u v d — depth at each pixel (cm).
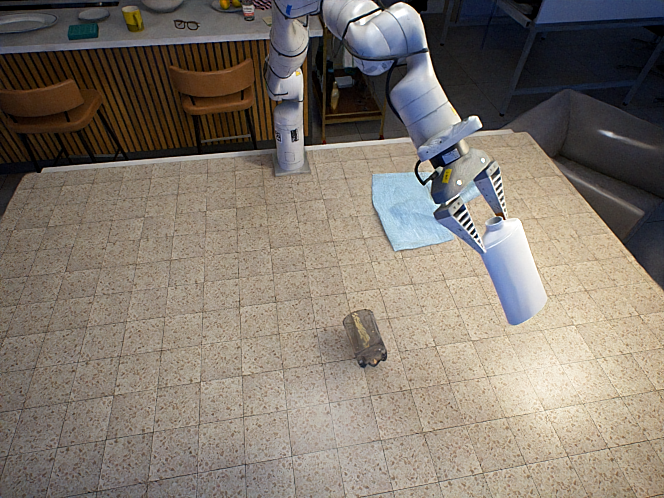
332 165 142.6
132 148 271.1
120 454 80.9
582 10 273.3
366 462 81.0
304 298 106.0
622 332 101.6
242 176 137.6
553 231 124.0
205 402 88.0
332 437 83.9
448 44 416.7
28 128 193.6
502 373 93.8
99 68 230.3
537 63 393.1
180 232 120.2
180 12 219.0
